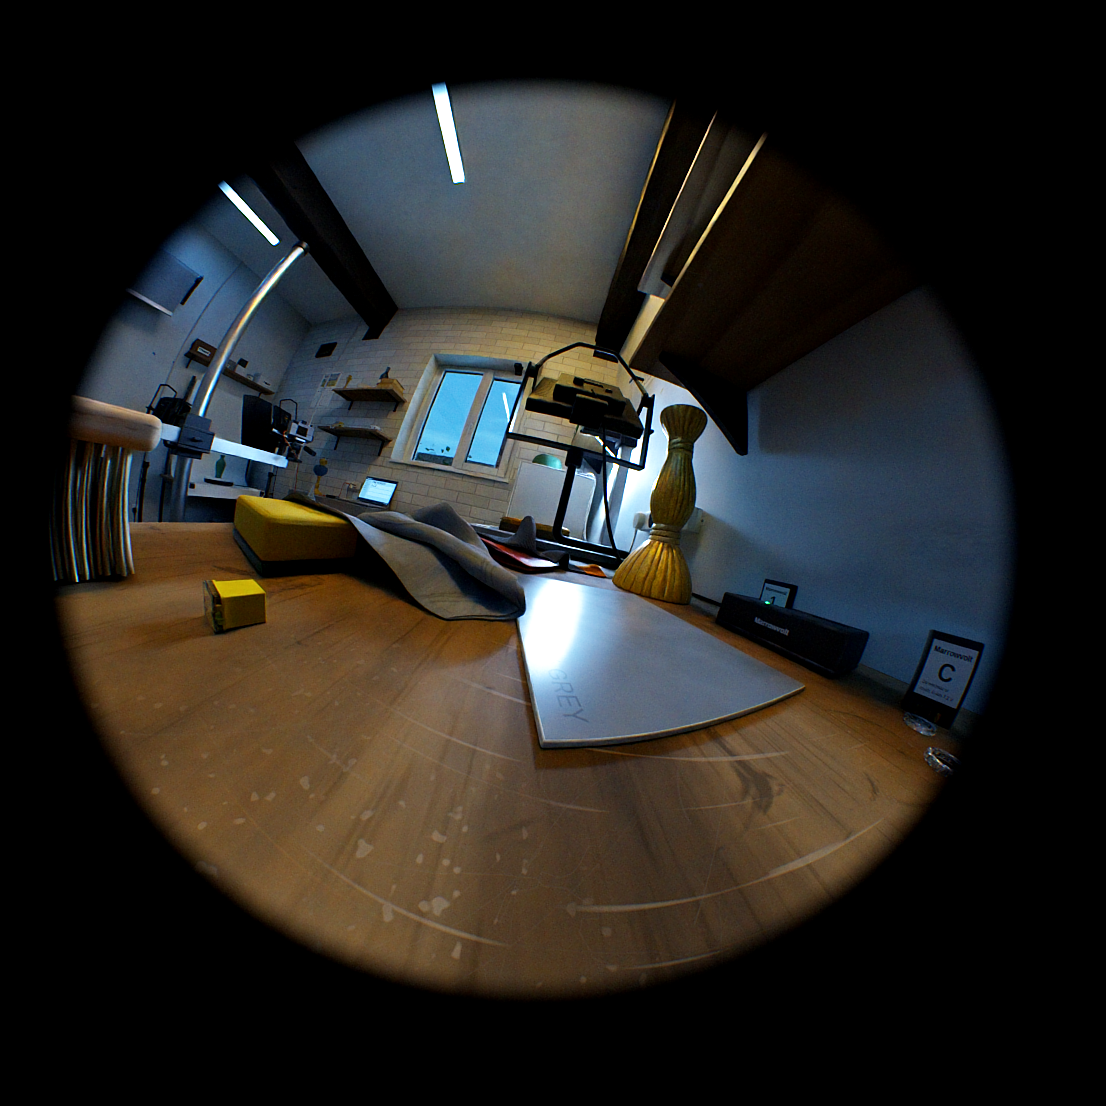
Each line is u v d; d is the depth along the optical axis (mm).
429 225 668
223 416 1007
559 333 1580
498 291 1362
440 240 815
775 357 203
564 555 373
